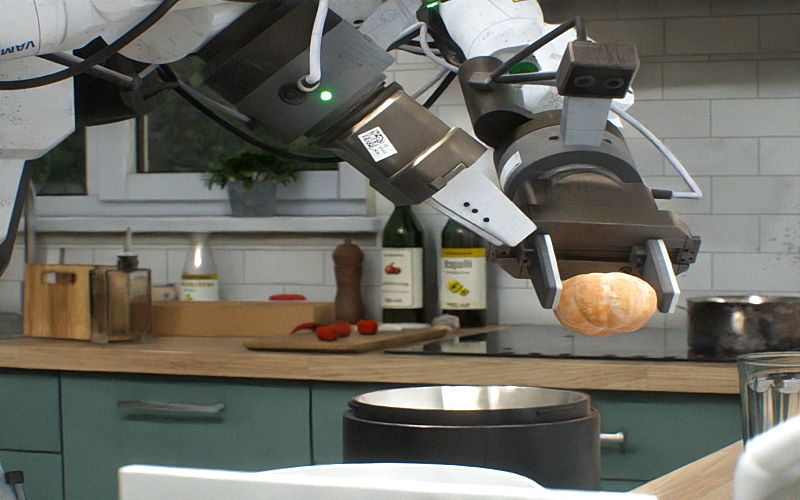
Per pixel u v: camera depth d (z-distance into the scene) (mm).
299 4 1089
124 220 3424
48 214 3686
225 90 1101
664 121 3052
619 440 2445
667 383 2425
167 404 2710
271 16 1082
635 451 2479
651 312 1142
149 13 1046
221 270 3388
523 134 1271
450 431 865
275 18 1080
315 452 2665
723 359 2453
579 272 1204
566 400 942
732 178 3013
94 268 2880
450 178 1073
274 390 2685
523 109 1287
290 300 3215
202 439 2736
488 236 1158
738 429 2423
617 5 3071
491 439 864
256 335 2961
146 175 3567
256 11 1087
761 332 2544
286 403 2678
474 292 3106
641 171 3072
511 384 2510
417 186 1081
